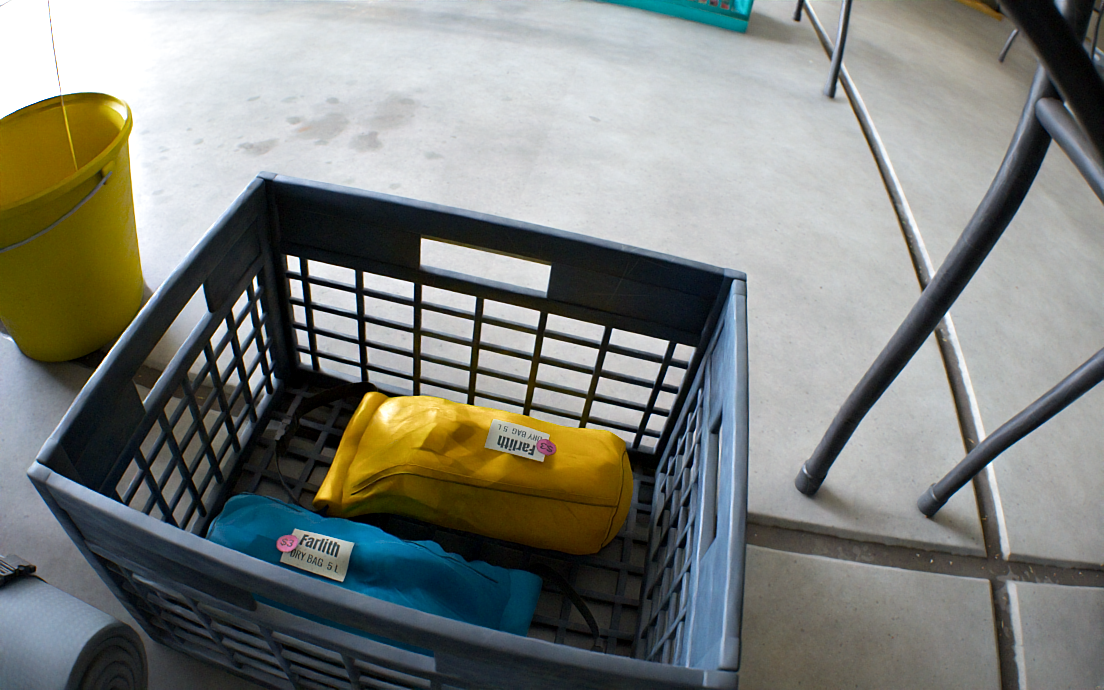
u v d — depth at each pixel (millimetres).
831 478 754
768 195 1179
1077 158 278
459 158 1123
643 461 729
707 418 537
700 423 584
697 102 1419
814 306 974
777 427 800
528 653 322
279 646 421
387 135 1152
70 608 411
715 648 342
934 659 591
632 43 1628
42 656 359
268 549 497
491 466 589
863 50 2014
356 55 1391
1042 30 159
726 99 1459
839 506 726
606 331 623
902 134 1530
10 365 691
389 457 605
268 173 579
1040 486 775
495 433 605
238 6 1601
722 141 1301
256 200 568
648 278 574
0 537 535
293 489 657
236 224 543
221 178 1013
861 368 894
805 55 1820
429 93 1285
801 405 830
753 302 959
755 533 700
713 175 1197
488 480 584
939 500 702
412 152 1120
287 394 734
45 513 571
